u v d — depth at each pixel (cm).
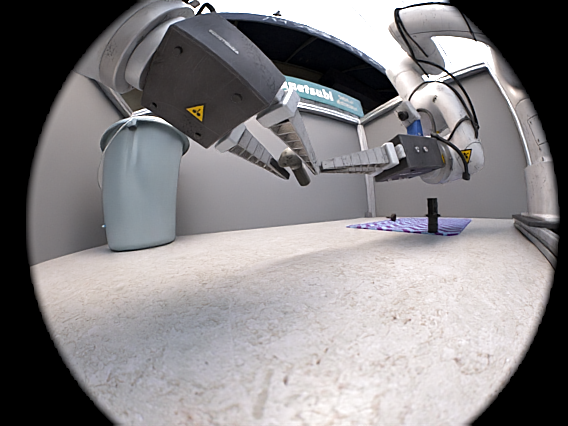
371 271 10.7
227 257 18.1
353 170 17.7
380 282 8.7
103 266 9.8
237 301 8.0
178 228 48.0
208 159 51.1
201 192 50.9
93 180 20.3
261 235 37.6
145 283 8.6
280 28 70.7
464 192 32.1
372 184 76.1
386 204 70.1
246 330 5.5
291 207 63.4
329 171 17.6
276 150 60.5
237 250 22.0
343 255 15.9
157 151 23.2
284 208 62.4
